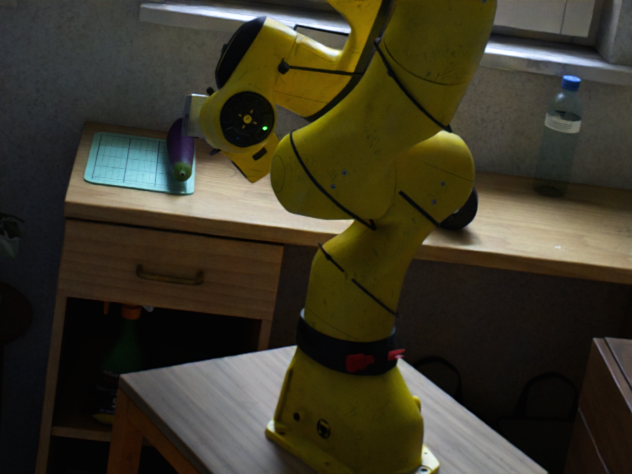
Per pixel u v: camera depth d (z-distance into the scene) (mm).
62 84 2647
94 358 2661
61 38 2626
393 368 1808
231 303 2355
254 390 1916
